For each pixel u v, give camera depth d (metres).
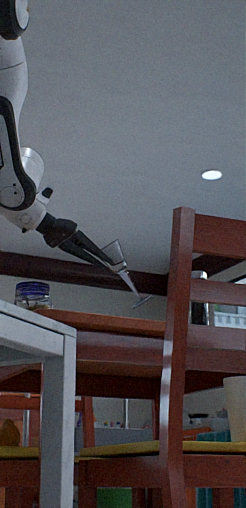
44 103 4.294
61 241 1.677
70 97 4.227
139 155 4.977
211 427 5.530
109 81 4.060
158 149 4.888
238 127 4.587
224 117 4.462
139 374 2.292
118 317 1.602
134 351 1.644
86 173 5.265
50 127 4.583
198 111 4.389
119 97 4.228
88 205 5.872
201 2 3.394
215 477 1.302
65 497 0.992
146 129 4.611
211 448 1.340
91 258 1.726
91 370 2.208
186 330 1.319
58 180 5.386
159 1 3.386
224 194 5.653
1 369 1.860
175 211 1.368
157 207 5.917
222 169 5.202
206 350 1.738
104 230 6.454
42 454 1.014
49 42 3.700
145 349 1.659
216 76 4.012
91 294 7.435
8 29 1.277
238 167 5.169
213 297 1.356
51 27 3.578
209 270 7.107
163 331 1.647
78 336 1.589
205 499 5.351
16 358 1.088
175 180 5.389
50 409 1.031
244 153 4.950
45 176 5.315
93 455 1.531
